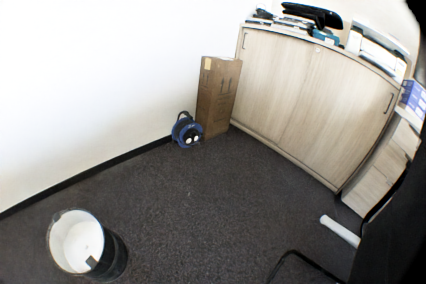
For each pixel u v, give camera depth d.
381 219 0.146
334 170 0.757
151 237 0.554
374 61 0.320
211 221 0.653
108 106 0.650
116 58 0.550
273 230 0.617
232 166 0.960
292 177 0.916
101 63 0.514
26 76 0.280
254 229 0.625
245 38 0.937
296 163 1.002
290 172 0.954
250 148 1.130
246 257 0.512
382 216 0.149
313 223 0.628
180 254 0.512
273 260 0.491
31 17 0.162
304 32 0.591
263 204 0.743
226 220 0.662
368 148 0.528
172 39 0.678
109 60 0.532
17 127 0.321
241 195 0.786
